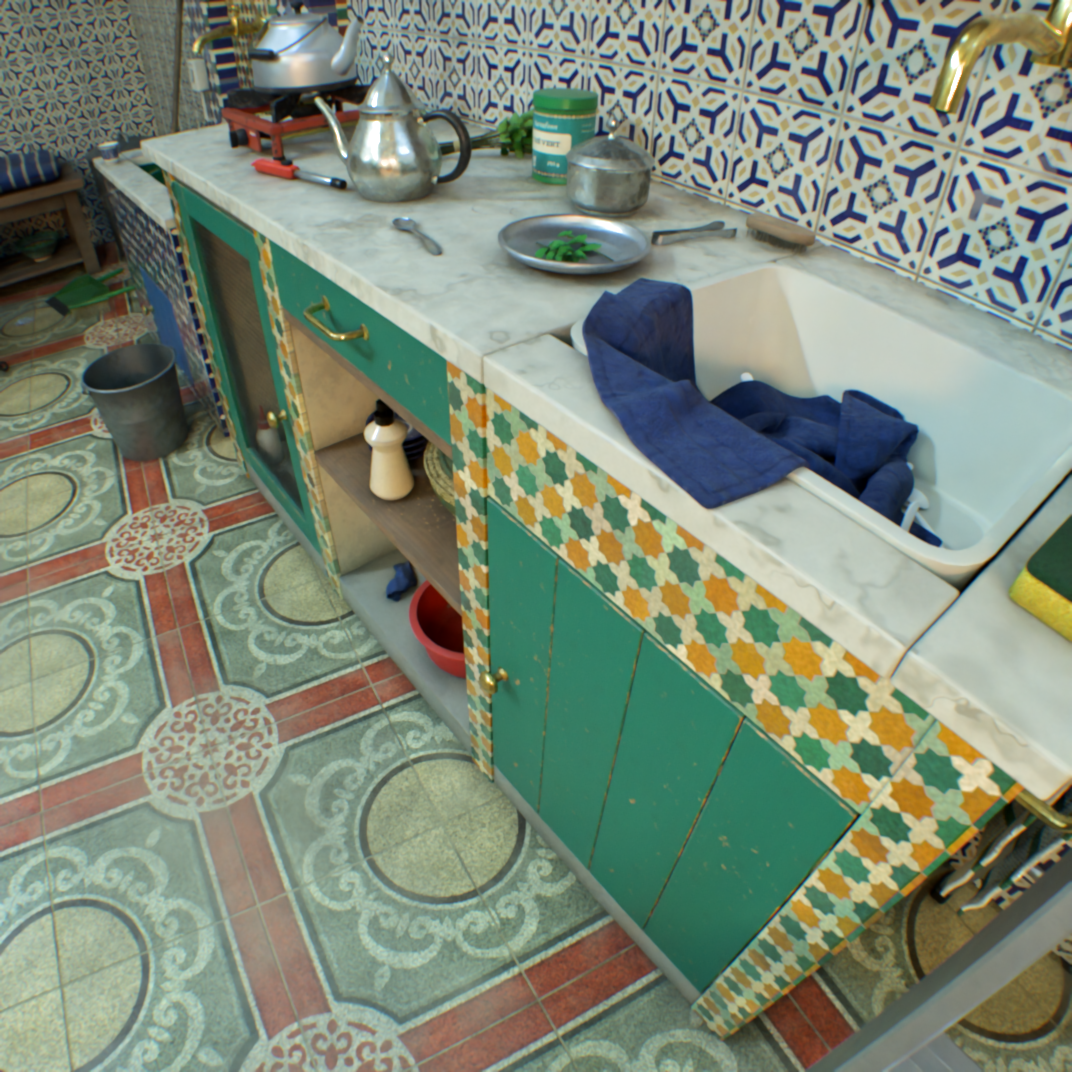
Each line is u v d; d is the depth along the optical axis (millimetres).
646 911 942
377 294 726
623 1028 949
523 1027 950
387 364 855
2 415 2095
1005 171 657
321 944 1028
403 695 1379
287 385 1219
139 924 1027
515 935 1051
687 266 780
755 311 808
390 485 1163
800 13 745
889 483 664
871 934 1041
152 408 1814
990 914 1053
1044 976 976
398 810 1202
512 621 880
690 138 953
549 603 781
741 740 604
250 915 1053
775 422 738
